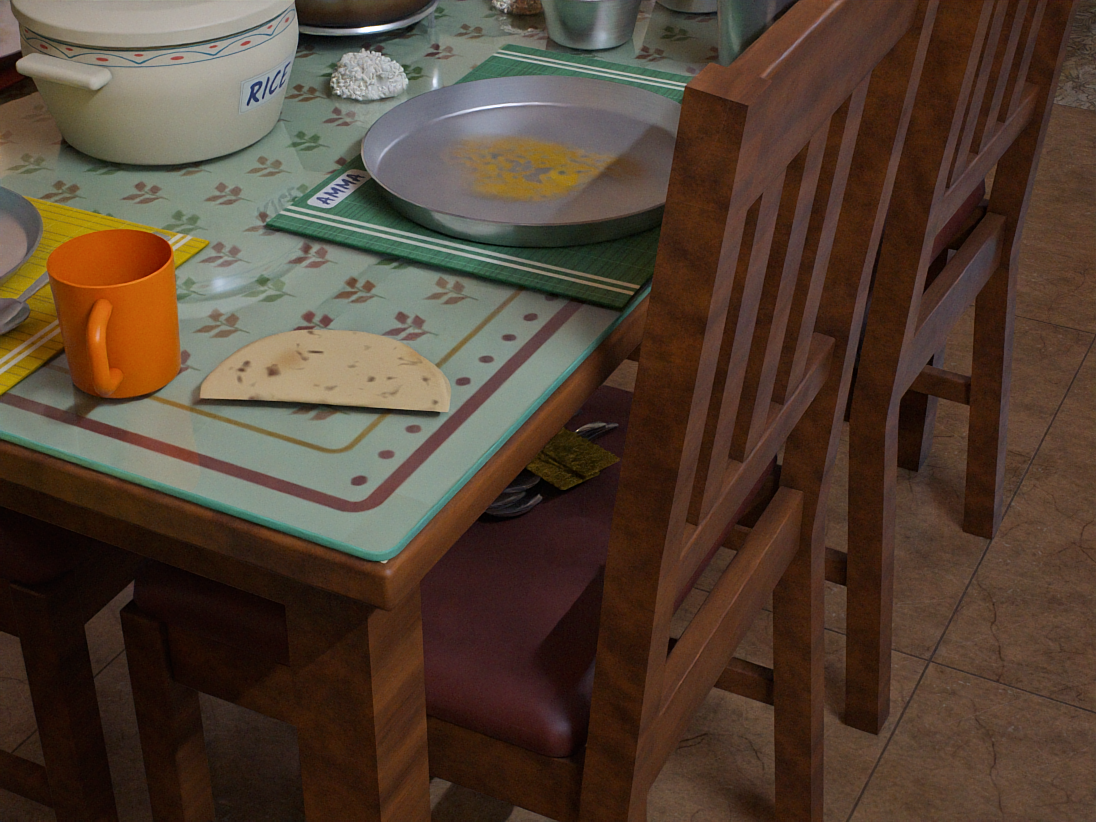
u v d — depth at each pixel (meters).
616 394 1.571
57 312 1.011
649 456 1.077
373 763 1.060
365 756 1.060
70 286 0.985
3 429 1.012
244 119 1.286
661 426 1.062
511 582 1.342
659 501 1.091
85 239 1.035
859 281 1.405
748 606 1.447
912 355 1.756
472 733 1.283
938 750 1.872
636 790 1.241
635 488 1.094
